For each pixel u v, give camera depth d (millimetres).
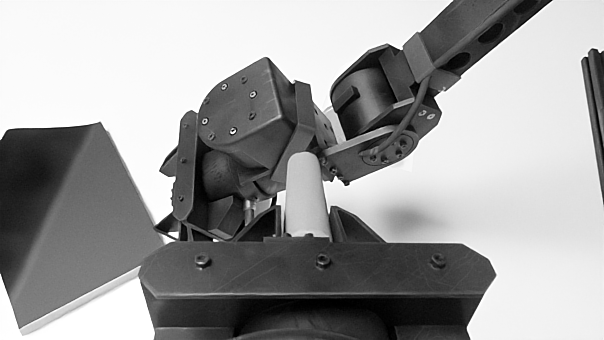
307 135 295
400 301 146
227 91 314
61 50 634
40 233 463
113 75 616
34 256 451
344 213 203
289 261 135
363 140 318
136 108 588
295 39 688
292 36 691
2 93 583
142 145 557
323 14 726
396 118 315
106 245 464
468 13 280
